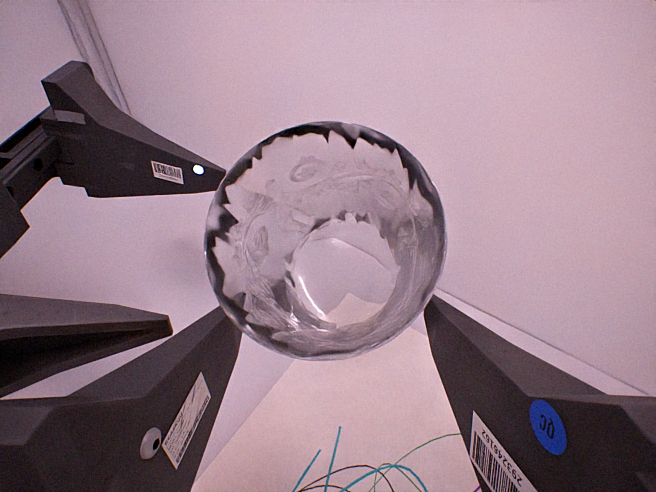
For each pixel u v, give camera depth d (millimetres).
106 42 369
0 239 133
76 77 148
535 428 67
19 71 340
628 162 168
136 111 422
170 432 79
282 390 240
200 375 92
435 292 299
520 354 84
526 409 70
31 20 330
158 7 291
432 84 201
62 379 241
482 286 272
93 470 57
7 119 349
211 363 98
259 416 228
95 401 59
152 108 396
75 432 54
